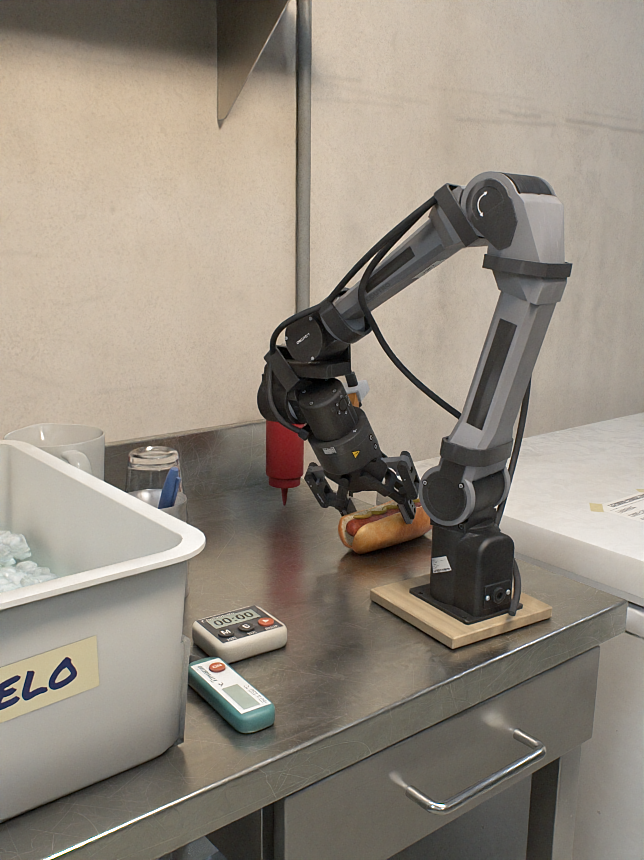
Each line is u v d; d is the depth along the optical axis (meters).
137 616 0.616
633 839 1.118
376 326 0.938
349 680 0.781
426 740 0.784
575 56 1.717
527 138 1.673
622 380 2.034
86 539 0.787
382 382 1.551
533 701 0.883
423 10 1.453
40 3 1.070
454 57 1.516
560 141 1.736
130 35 1.148
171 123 1.207
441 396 1.654
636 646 1.076
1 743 0.571
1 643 0.553
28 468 0.883
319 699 0.749
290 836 0.697
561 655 0.893
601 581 1.105
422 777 0.791
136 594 0.611
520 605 0.899
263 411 1.035
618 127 1.847
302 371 0.993
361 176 1.435
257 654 0.821
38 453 0.883
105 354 1.209
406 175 1.496
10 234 1.098
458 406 1.690
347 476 1.056
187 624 0.887
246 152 1.290
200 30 1.209
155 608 0.624
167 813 0.609
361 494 1.569
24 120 1.083
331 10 1.338
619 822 1.132
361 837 0.752
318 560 1.062
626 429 1.748
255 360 1.369
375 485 1.051
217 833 0.783
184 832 0.622
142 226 1.208
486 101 1.585
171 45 1.186
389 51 1.424
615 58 1.797
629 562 1.070
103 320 1.198
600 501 1.280
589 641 0.922
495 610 0.881
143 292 1.227
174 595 0.634
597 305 1.917
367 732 0.726
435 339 1.616
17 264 1.110
